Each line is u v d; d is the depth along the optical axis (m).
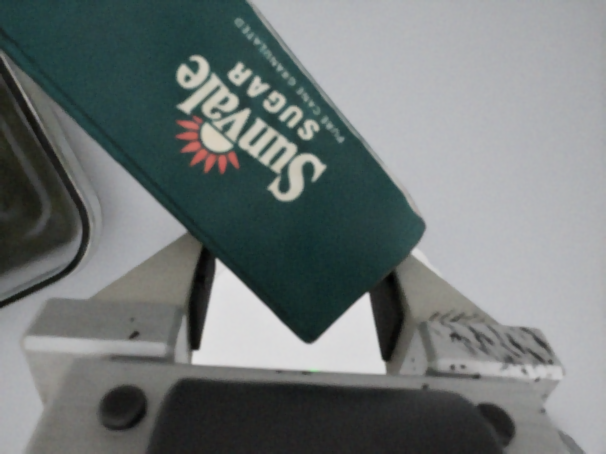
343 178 0.092
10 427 0.430
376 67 0.422
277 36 0.086
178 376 0.066
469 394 0.069
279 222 0.092
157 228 0.419
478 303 0.469
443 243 0.455
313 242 0.094
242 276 0.093
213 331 0.433
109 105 0.083
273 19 0.405
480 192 0.452
